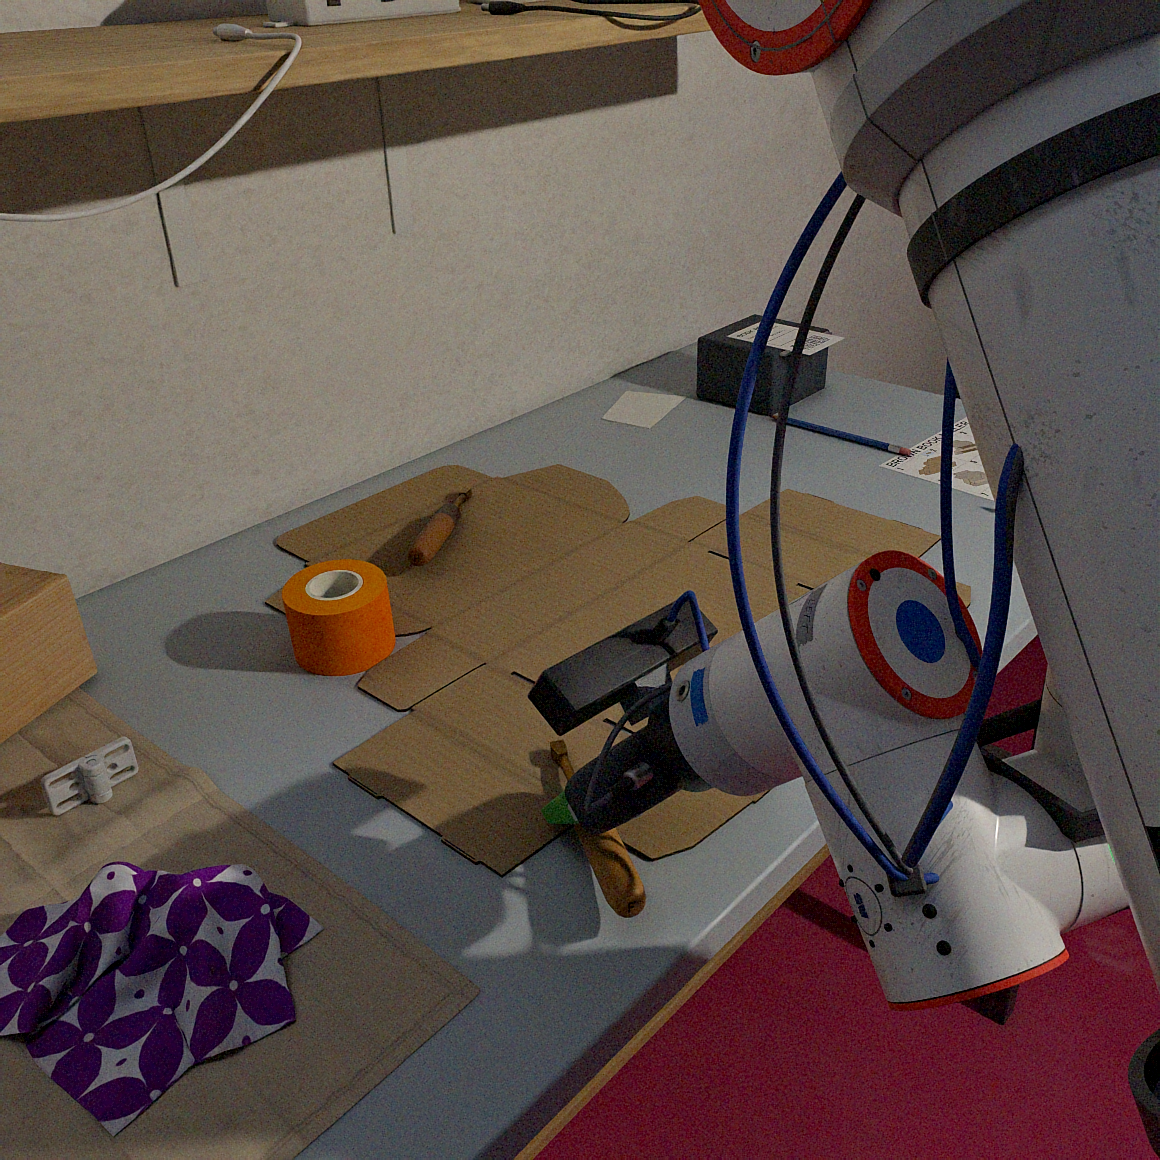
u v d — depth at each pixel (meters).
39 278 0.904
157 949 0.621
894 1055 1.510
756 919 1.454
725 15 0.343
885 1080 1.479
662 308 1.504
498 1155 0.554
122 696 0.875
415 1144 0.546
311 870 0.705
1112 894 0.503
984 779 0.500
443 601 0.979
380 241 1.134
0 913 0.683
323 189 1.068
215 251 1.006
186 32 0.810
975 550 1.036
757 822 0.731
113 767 0.777
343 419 1.168
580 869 0.699
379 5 0.870
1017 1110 1.439
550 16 0.865
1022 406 0.284
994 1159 1.384
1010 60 0.270
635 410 1.358
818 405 1.358
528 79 1.212
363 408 1.182
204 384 1.038
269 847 0.724
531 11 0.921
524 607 0.966
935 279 0.307
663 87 1.373
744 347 1.320
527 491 1.167
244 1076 0.580
